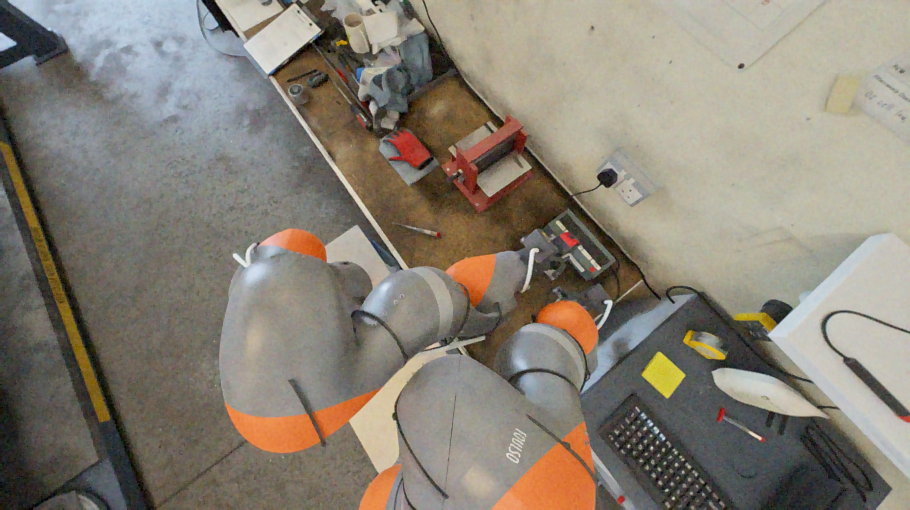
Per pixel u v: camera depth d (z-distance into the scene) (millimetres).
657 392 709
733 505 636
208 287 1816
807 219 513
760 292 671
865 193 434
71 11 2446
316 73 1185
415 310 412
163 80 2244
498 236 1017
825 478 618
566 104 822
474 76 1132
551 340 440
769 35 418
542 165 1080
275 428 279
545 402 339
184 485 1539
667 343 739
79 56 2317
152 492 1533
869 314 403
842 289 412
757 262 634
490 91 1101
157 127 2132
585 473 276
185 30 2376
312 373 286
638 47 575
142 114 2164
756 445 678
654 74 580
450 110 1157
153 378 1680
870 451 680
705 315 756
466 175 963
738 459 671
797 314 416
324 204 1955
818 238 516
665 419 694
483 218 1035
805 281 576
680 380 708
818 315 403
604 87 690
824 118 423
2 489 1408
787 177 501
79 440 1459
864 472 656
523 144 945
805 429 683
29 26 2158
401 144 1068
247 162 2046
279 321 271
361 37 1167
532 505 235
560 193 1057
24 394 1518
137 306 1790
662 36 530
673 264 847
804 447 675
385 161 1100
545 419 298
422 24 1226
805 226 521
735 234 638
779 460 669
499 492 240
